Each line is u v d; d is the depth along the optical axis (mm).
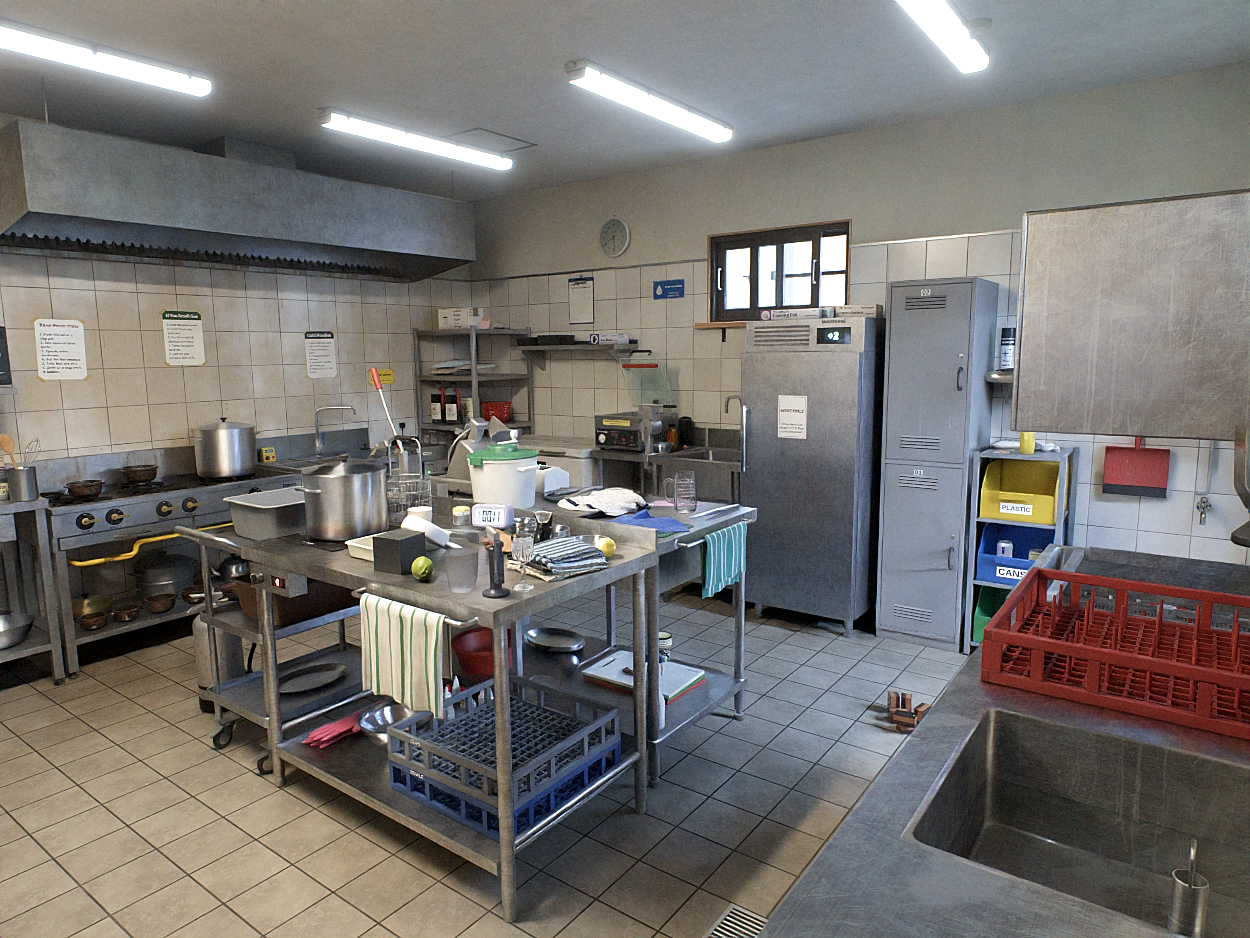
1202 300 1610
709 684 3044
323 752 2583
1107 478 3654
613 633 3453
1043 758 1287
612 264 5247
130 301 4169
